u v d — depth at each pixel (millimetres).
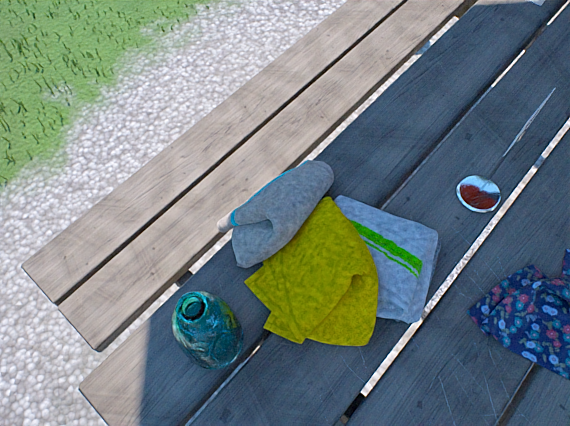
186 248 1016
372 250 618
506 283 638
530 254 661
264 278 649
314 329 603
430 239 619
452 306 628
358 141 773
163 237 1032
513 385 575
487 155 750
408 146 764
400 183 750
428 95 818
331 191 726
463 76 838
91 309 954
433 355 597
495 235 678
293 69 1278
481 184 711
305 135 1161
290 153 1135
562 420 554
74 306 959
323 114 1193
